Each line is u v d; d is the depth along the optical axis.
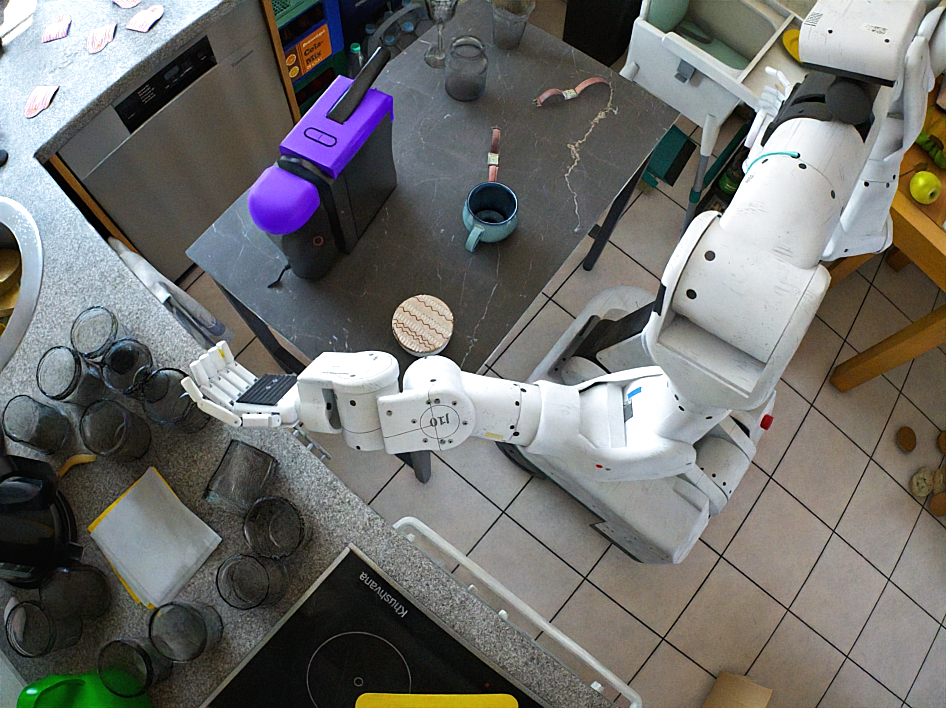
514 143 1.184
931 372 1.905
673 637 1.573
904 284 2.026
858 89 0.459
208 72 1.320
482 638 0.788
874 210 0.759
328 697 0.741
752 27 1.535
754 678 1.530
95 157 1.195
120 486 0.825
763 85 1.357
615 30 2.026
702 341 0.579
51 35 1.134
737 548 1.669
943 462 1.786
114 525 0.796
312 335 1.024
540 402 0.725
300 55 1.723
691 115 1.538
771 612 1.602
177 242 1.651
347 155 0.867
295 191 0.833
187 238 1.679
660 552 1.347
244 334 1.817
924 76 0.613
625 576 1.632
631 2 1.885
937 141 1.209
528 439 0.727
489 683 0.762
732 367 0.559
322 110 0.883
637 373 0.755
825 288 0.479
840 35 0.435
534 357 1.843
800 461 1.770
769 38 1.522
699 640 1.571
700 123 1.537
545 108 1.220
